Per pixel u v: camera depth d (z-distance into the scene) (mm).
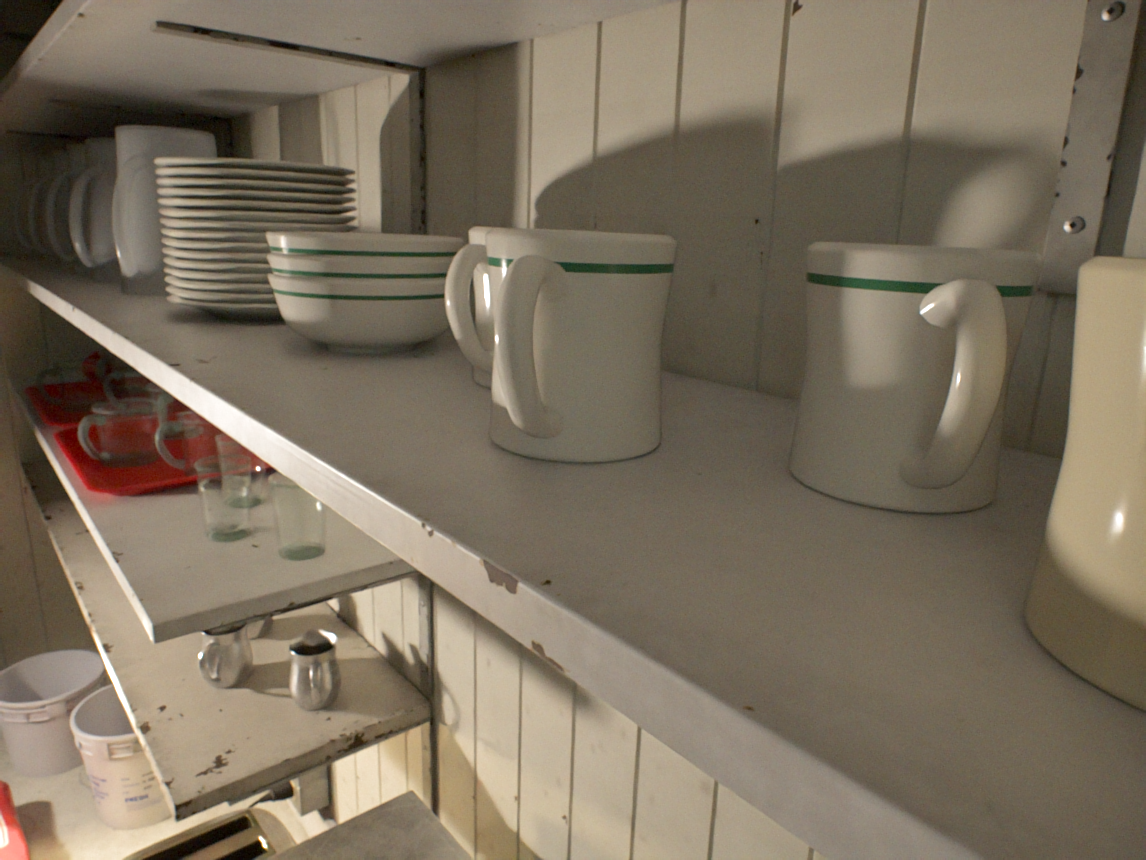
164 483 1022
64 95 1026
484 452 347
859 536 266
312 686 878
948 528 276
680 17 516
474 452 346
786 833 542
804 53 450
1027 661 190
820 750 154
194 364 523
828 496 306
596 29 577
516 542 250
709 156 513
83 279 1133
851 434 294
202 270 709
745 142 490
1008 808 140
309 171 715
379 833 784
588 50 586
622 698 195
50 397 1533
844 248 283
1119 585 172
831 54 438
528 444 337
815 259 299
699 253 531
